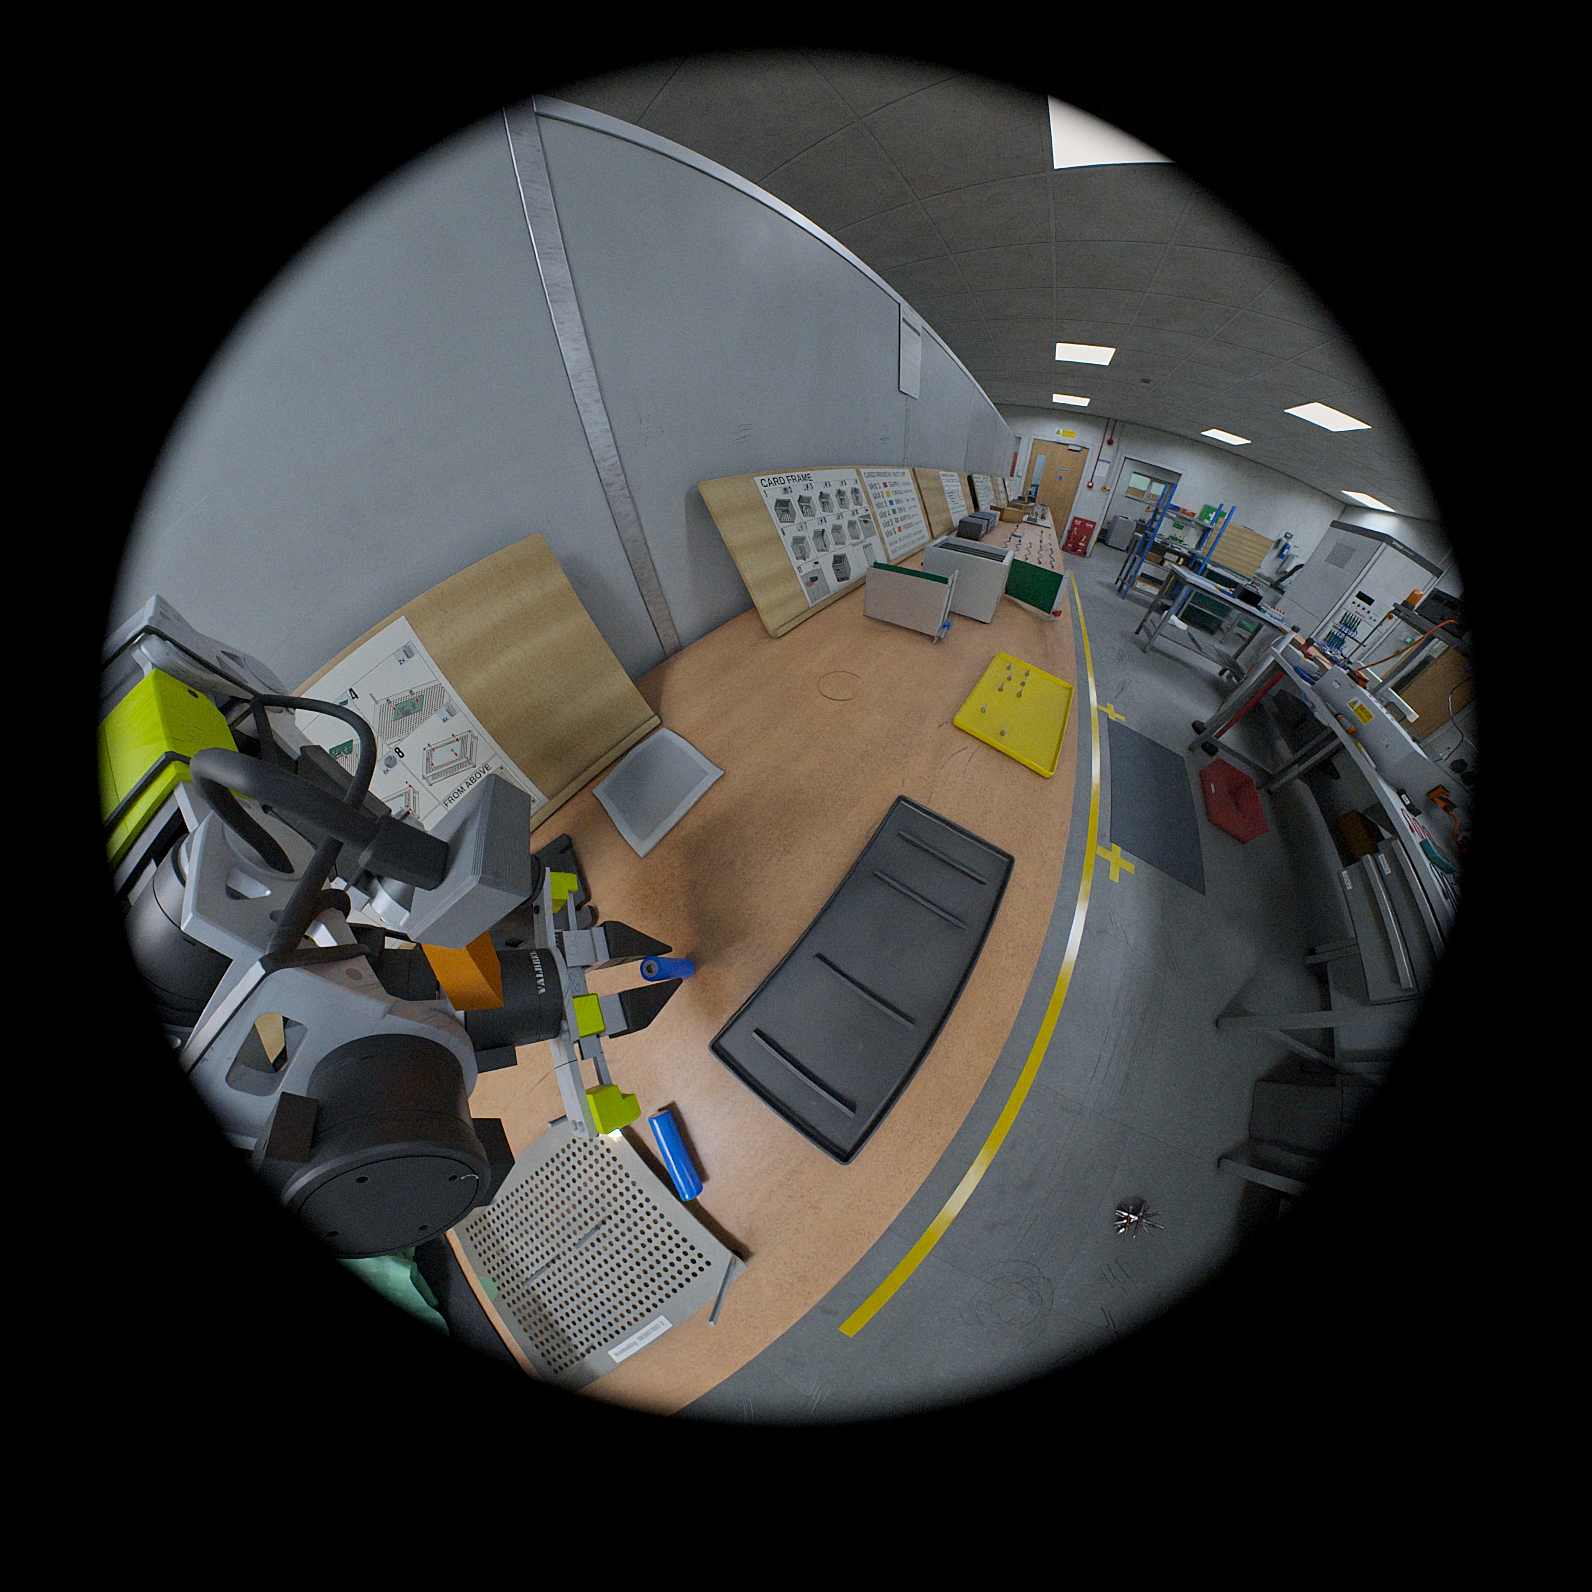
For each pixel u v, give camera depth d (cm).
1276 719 80.7
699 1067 16.2
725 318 26.6
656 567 46.3
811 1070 15.6
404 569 18.6
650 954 17.5
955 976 18.9
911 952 20.8
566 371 19.7
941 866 25.4
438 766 23.9
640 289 17.2
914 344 56.7
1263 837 63.8
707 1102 14.3
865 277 32.9
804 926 23.7
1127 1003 52.6
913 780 32.5
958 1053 15.0
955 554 49.9
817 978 20.4
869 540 73.9
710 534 51.0
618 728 39.6
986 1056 14.3
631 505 37.0
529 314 12.4
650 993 14.9
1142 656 177.9
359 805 5.6
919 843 26.6
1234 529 131.0
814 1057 16.3
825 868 27.1
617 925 16.7
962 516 132.4
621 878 27.7
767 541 51.9
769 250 20.6
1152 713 134.6
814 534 59.7
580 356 19.3
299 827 6.7
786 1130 12.8
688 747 38.7
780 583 55.6
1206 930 54.8
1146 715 134.3
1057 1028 56.0
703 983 20.9
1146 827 90.6
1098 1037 49.4
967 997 17.7
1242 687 84.8
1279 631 80.2
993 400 314.3
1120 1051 43.7
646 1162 10.6
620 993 13.3
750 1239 6.9
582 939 14.5
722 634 60.0
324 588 12.1
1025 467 375.7
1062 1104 40.1
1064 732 32.7
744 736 39.7
